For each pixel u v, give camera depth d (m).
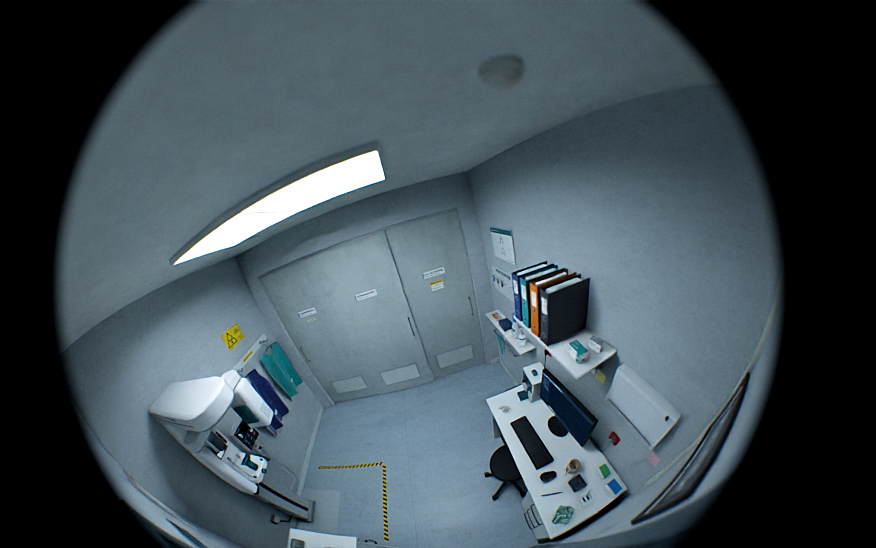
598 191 0.640
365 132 0.504
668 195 0.323
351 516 1.247
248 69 0.117
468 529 0.999
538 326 1.026
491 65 0.250
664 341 0.442
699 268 0.264
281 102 0.228
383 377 2.786
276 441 1.630
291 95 0.223
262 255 2.029
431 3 0.102
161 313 0.848
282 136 0.341
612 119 0.400
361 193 1.610
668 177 0.296
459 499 1.306
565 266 1.043
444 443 1.950
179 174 0.211
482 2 0.096
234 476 0.571
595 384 0.914
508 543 0.765
